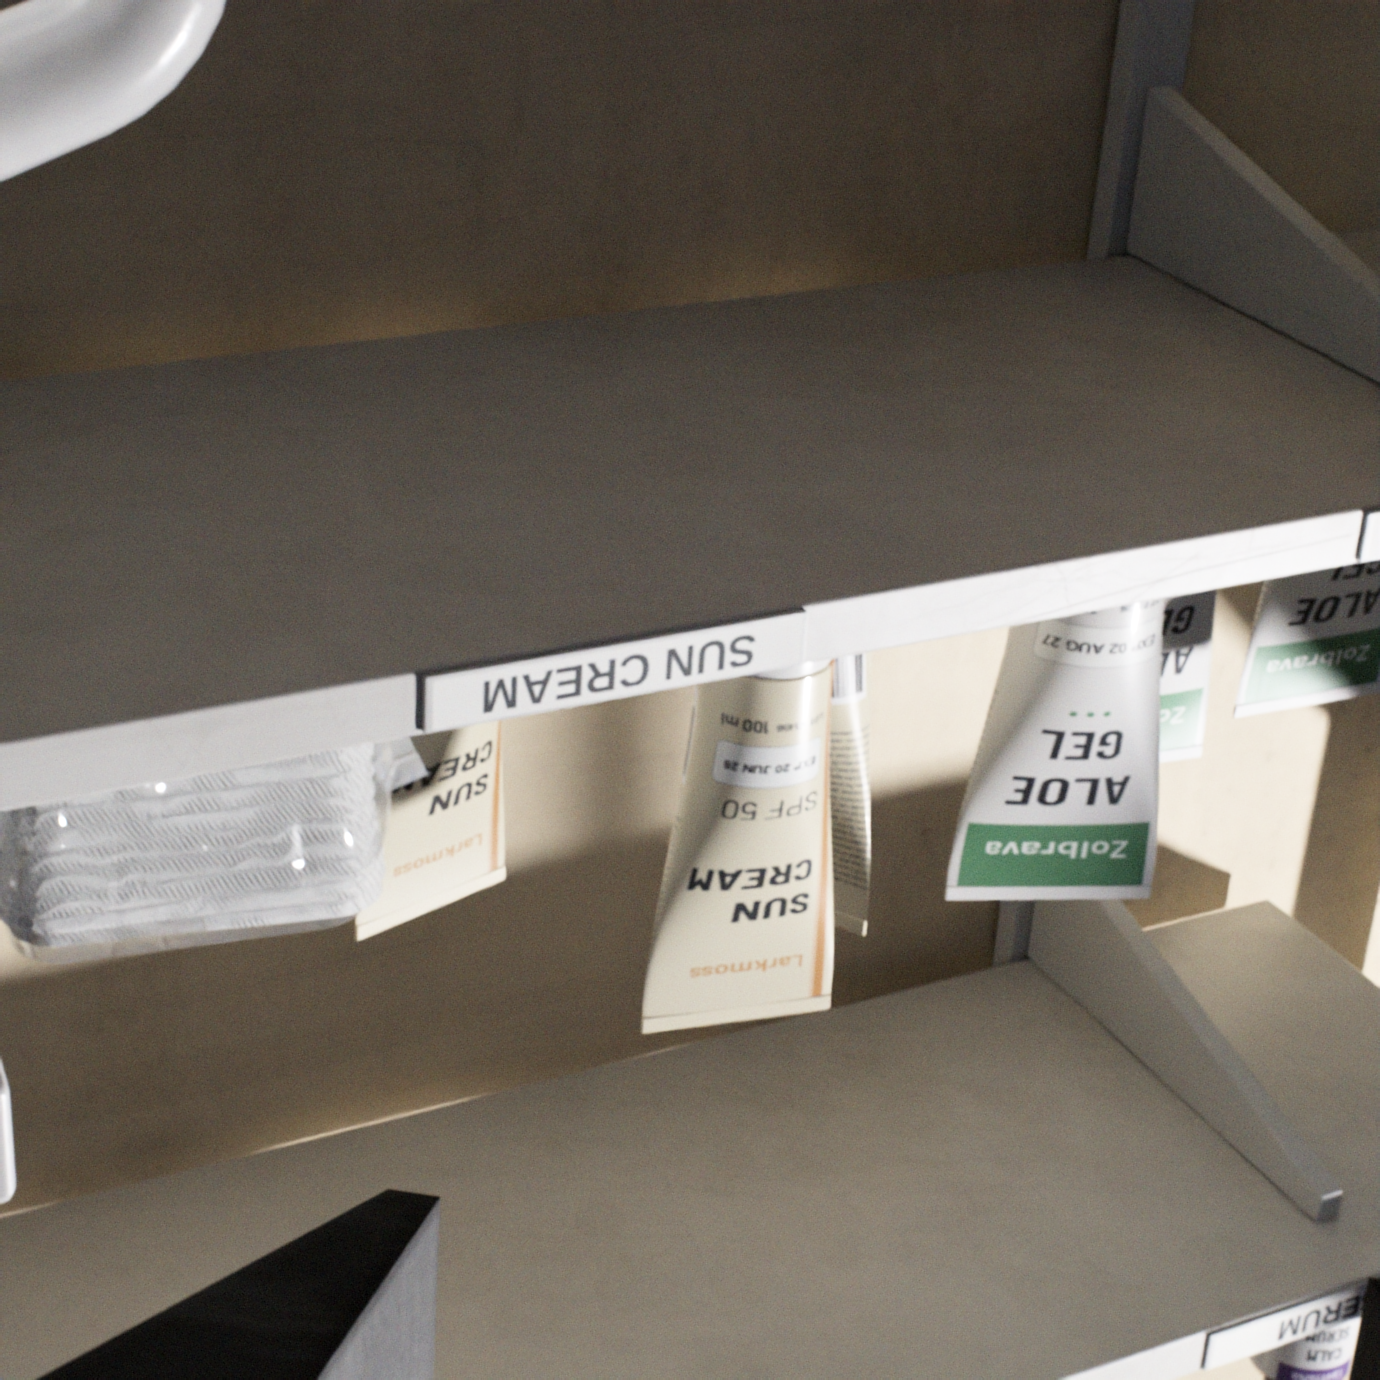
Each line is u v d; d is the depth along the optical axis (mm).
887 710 1006
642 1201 923
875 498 730
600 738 948
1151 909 1126
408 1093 977
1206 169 897
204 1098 934
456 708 627
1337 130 987
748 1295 882
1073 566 704
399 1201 73
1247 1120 962
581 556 683
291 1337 64
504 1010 981
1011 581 696
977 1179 946
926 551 700
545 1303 872
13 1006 880
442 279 839
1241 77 955
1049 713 823
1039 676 817
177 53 406
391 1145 942
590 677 642
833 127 883
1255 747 1113
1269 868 1151
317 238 813
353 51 792
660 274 876
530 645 635
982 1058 1013
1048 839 860
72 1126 912
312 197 806
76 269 781
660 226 868
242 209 797
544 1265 889
